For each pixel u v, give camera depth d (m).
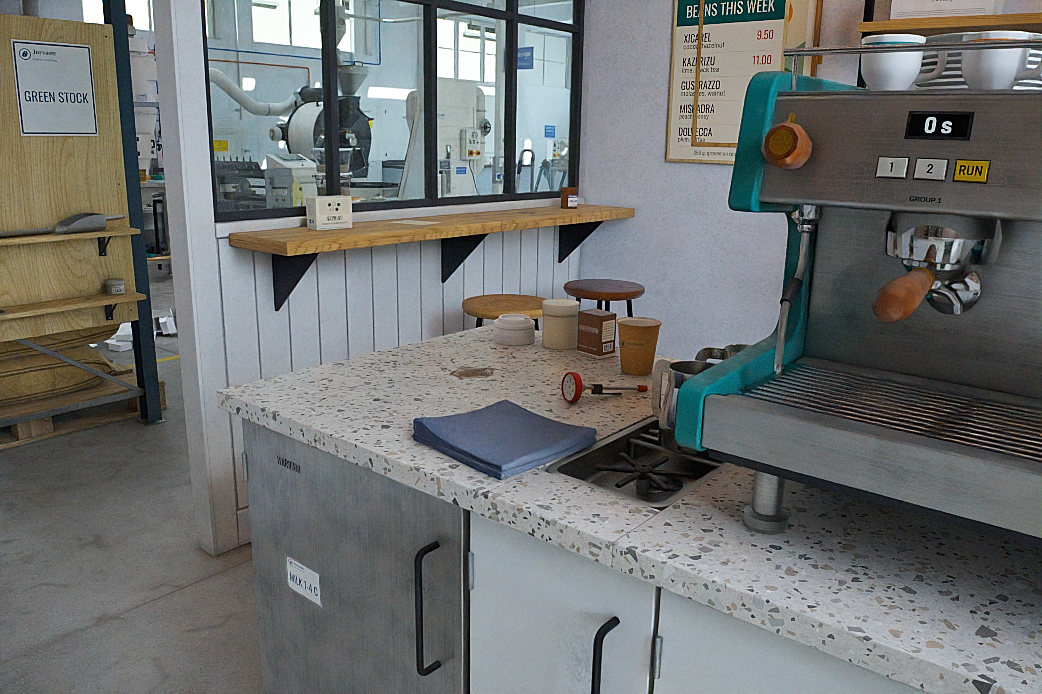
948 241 0.750
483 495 0.948
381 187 8.858
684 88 3.326
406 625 1.122
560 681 0.951
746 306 3.343
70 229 3.156
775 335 0.983
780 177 0.812
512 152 3.371
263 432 1.272
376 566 1.142
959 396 0.849
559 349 1.601
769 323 3.292
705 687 0.819
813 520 0.891
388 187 8.914
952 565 0.796
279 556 1.310
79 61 3.197
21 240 3.009
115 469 3.208
